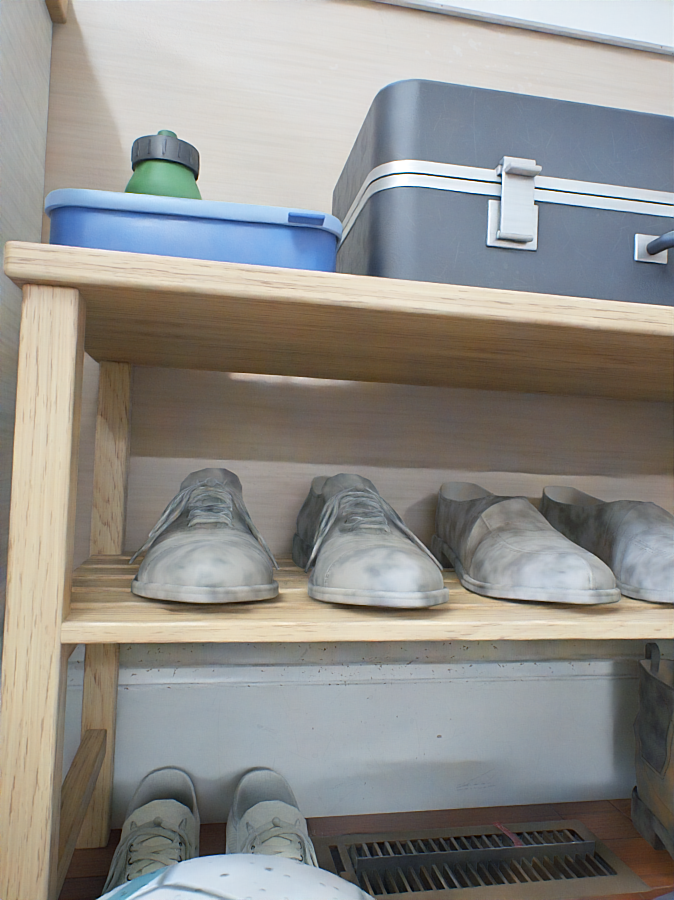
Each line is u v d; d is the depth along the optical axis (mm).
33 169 661
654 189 514
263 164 752
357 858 635
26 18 613
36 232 684
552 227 498
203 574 412
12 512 376
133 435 720
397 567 430
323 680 739
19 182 616
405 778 756
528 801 784
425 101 482
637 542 560
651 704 715
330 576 458
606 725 805
